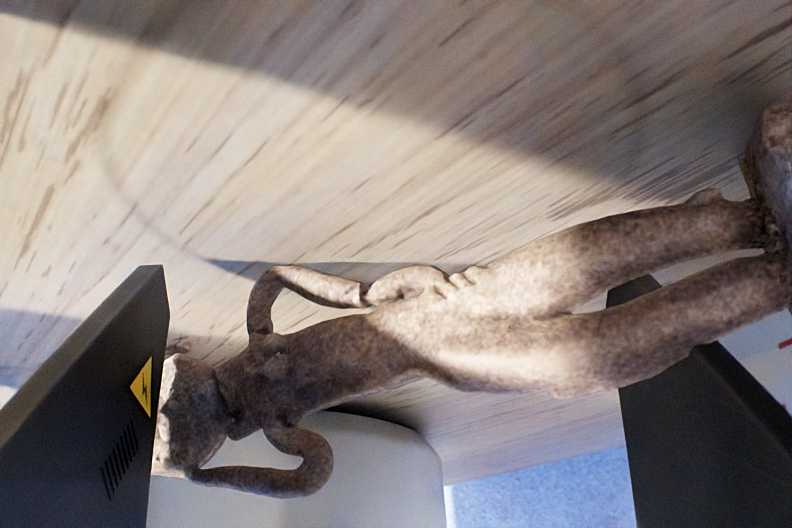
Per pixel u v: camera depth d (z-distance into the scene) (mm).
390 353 96
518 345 85
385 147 88
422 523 208
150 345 100
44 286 118
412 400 211
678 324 78
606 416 259
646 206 106
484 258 120
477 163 92
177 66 70
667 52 73
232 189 94
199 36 67
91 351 79
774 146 75
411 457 214
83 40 65
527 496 398
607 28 70
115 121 78
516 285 89
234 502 170
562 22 69
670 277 134
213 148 85
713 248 83
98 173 87
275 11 65
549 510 382
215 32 66
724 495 69
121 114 77
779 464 58
